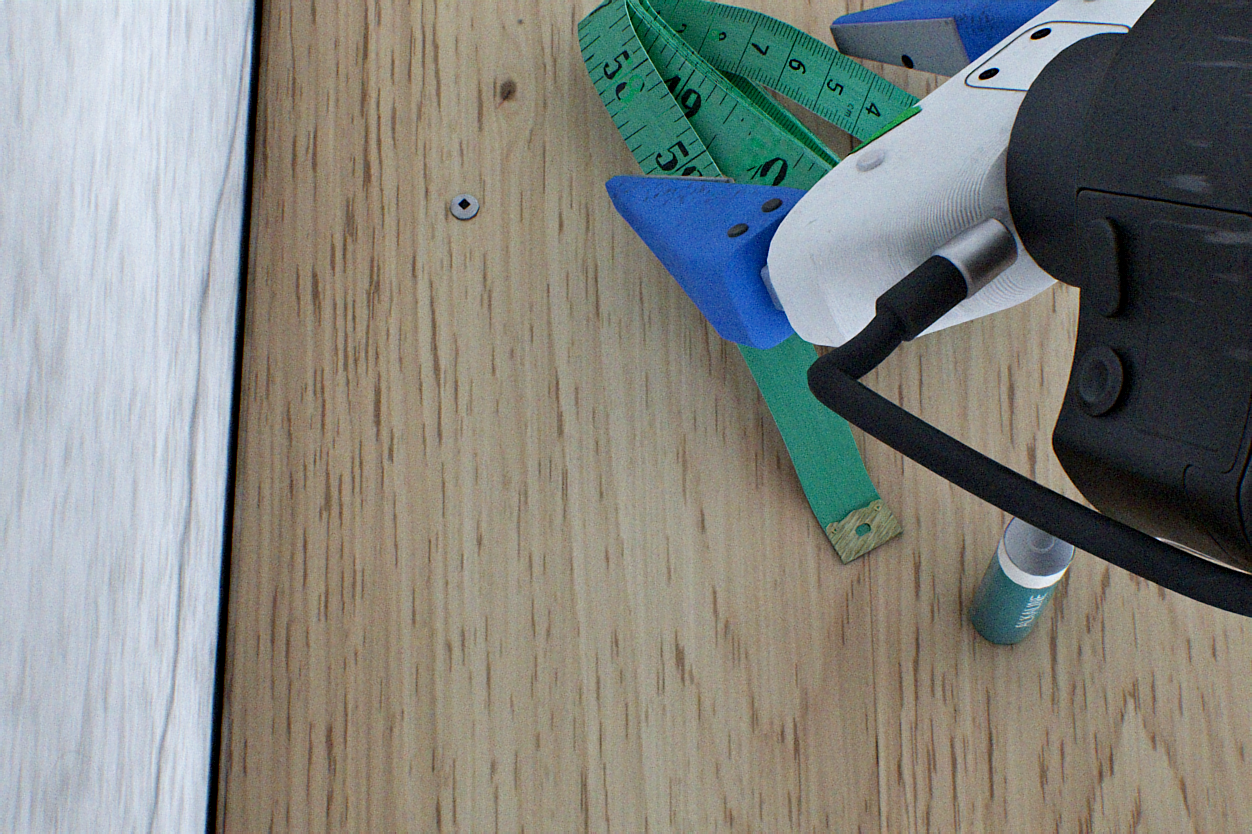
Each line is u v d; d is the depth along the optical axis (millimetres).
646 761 546
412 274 587
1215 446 411
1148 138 422
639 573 562
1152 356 426
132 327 448
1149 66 427
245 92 600
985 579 538
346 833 538
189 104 513
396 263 588
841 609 560
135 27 449
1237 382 409
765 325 503
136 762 454
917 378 581
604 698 551
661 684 552
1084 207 435
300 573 560
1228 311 410
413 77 607
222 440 563
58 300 383
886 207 477
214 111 549
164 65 481
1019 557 514
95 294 413
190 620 517
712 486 570
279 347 580
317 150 599
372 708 549
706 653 555
